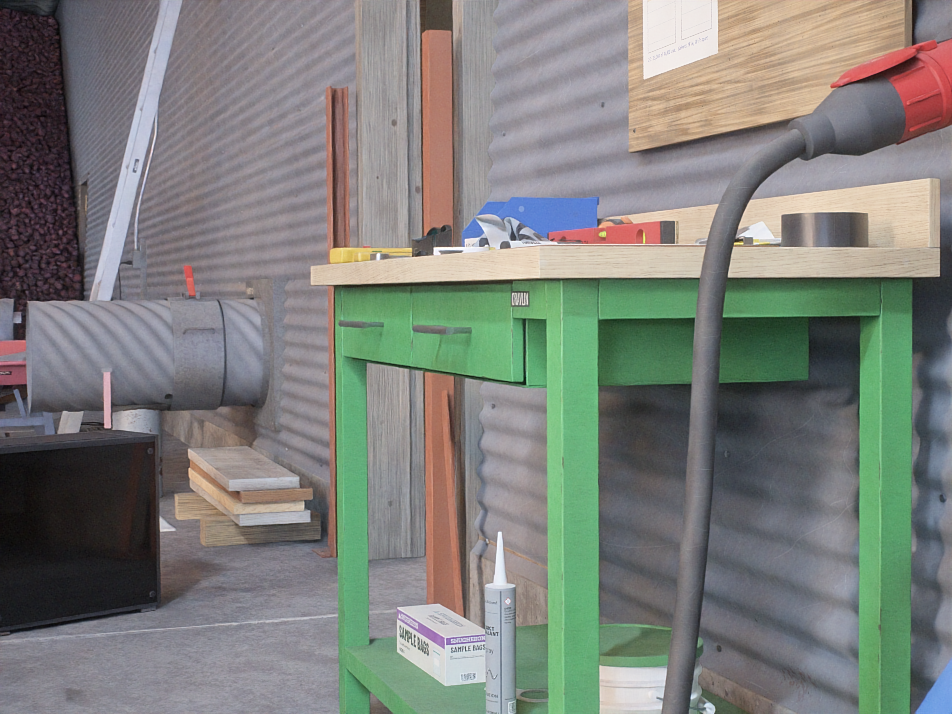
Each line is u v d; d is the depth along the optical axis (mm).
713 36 2640
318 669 3413
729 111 2593
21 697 3191
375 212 4776
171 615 3999
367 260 2636
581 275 1803
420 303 2382
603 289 1846
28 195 16908
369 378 4788
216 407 6329
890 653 2000
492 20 3830
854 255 1927
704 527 1543
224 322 6225
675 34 2779
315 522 5223
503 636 2360
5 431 9490
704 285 1541
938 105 1593
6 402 8712
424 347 2366
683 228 2623
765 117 2479
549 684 1888
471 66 3816
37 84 19544
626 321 2041
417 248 2440
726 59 2600
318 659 3506
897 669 2005
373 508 4807
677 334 2067
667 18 2808
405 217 4795
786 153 1562
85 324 6053
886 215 2050
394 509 4830
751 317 1917
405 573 4578
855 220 1987
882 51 2164
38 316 6012
